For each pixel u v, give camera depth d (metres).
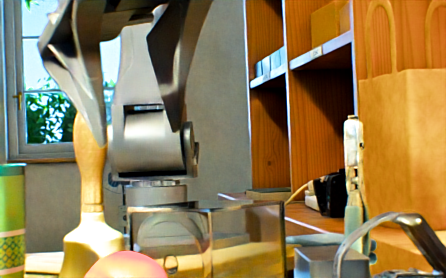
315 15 2.180
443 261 0.595
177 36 0.647
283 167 2.883
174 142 0.900
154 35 0.684
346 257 0.698
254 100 2.876
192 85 5.640
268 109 2.881
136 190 0.927
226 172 5.655
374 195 1.518
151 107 5.710
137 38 0.905
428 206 1.371
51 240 5.530
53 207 5.535
